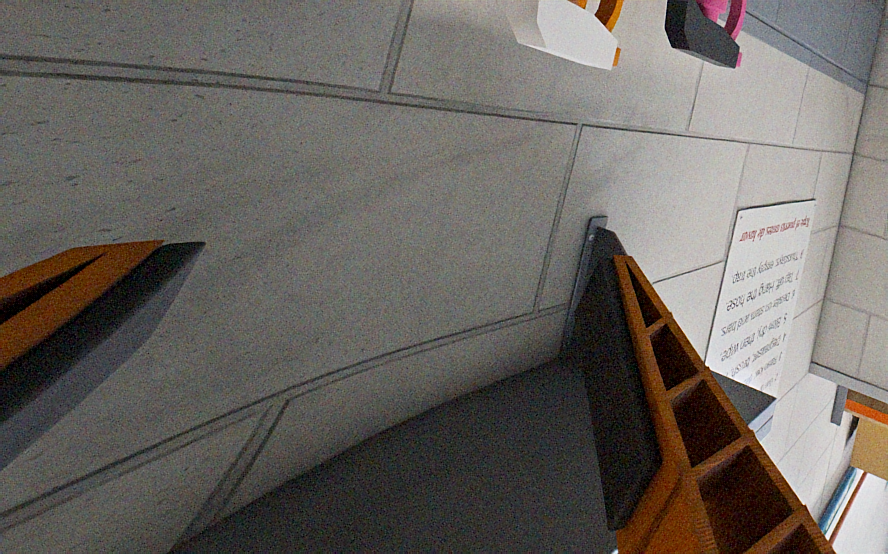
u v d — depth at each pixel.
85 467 0.344
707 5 0.499
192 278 0.340
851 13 1.353
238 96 0.333
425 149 0.438
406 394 0.459
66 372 0.052
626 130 0.659
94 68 0.302
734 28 0.543
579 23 0.374
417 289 0.451
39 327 0.053
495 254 0.517
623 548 0.063
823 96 1.275
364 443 0.434
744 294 1.046
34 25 0.293
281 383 0.385
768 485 0.063
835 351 1.531
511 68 0.500
